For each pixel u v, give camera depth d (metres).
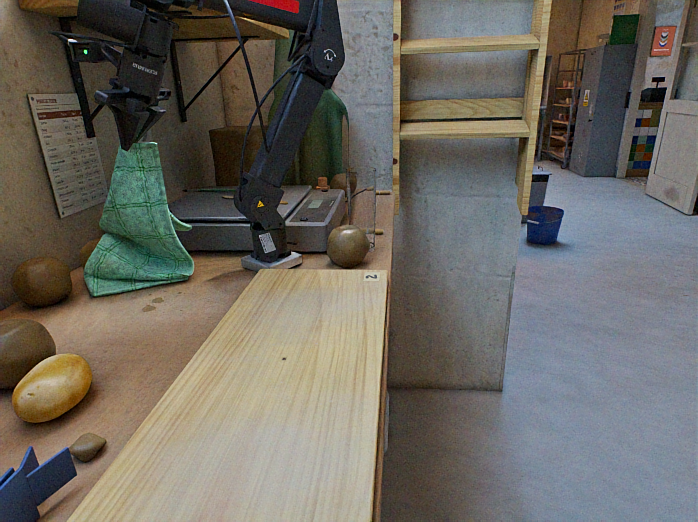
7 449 0.421
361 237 0.802
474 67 1.463
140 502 0.340
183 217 0.899
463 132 1.399
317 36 0.703
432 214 1.652
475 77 1.473
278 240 0.796
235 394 0.459
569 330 2.347
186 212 0.933
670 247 3.453
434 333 1.830
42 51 0.778
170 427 0.416
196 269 0.837
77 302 0.718
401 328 1.837
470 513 1.363
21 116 0.737
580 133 6.193
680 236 3.687
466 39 1.351
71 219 0.855
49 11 0.756
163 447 0.393
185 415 0.431
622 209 4.506
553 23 7.249
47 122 0.785
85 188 0.882
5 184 0.709
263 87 1.549
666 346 2.180
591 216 4.308
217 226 0.891
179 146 1.265
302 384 0.471
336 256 0.803
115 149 0.981
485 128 1.410
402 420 1.752
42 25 0.778
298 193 1.072
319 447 0.387
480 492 1.432
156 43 0.628
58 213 0.822
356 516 0.324
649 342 2.218
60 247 0.828
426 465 1.541
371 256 0.873
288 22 0.696
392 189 1.493
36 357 0.496
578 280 2.933
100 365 0.548
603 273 3.027
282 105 0.752
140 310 0.684
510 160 1.557
